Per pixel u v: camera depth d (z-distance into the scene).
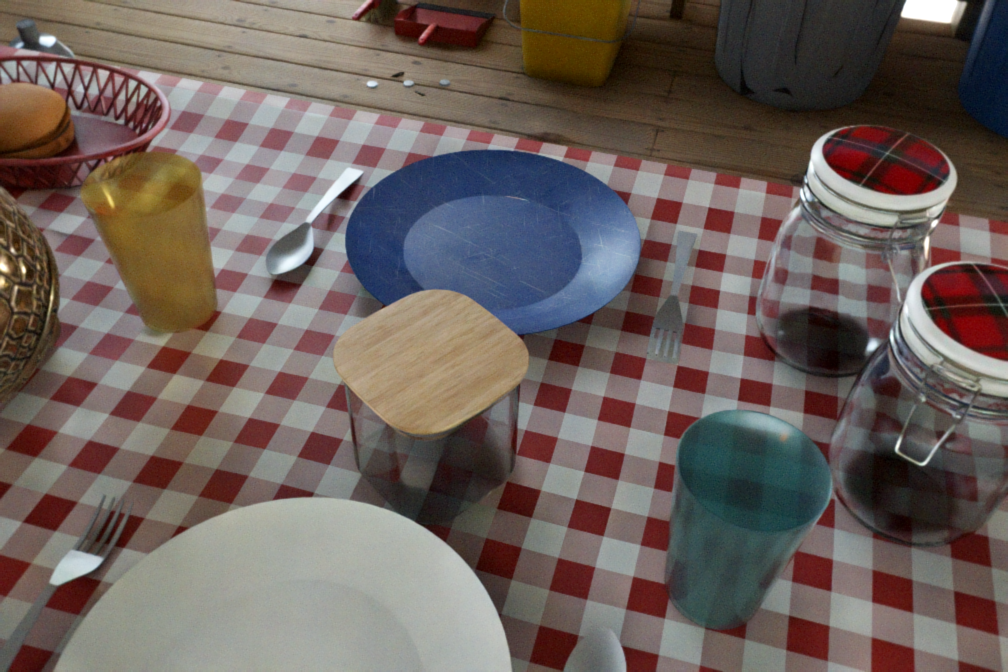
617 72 2.574
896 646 0.577
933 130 2.396
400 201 0.865
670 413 0.706
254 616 0.576
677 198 0.885
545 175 0.897
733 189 0.890
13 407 0.695
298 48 2.625
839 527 0.637
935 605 0.598
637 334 0.766
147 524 0.626
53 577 0.584
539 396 0.715
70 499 0.639
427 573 0.587
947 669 0.567
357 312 0.777
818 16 2.241
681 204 0.881
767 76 2.399
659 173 0.905
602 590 0.598
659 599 0.595
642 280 0.814
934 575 0.613
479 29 2.649
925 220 0.628
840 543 0.628
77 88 0.998
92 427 0.683
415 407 0.561
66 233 0.840
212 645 0.563
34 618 0.562
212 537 0.599
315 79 2.508
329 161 0.924
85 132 0.950
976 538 0.634
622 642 0.574
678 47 2.683
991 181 2.240
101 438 0.676
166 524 0.626
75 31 2.657
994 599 0.602
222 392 0.710
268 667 0.554
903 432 0.538
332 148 0.936
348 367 0.583
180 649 0.560
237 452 0.670
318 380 0.721
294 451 0.672
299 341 0.751
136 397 0.705
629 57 2.635
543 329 0.738
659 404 0.712
